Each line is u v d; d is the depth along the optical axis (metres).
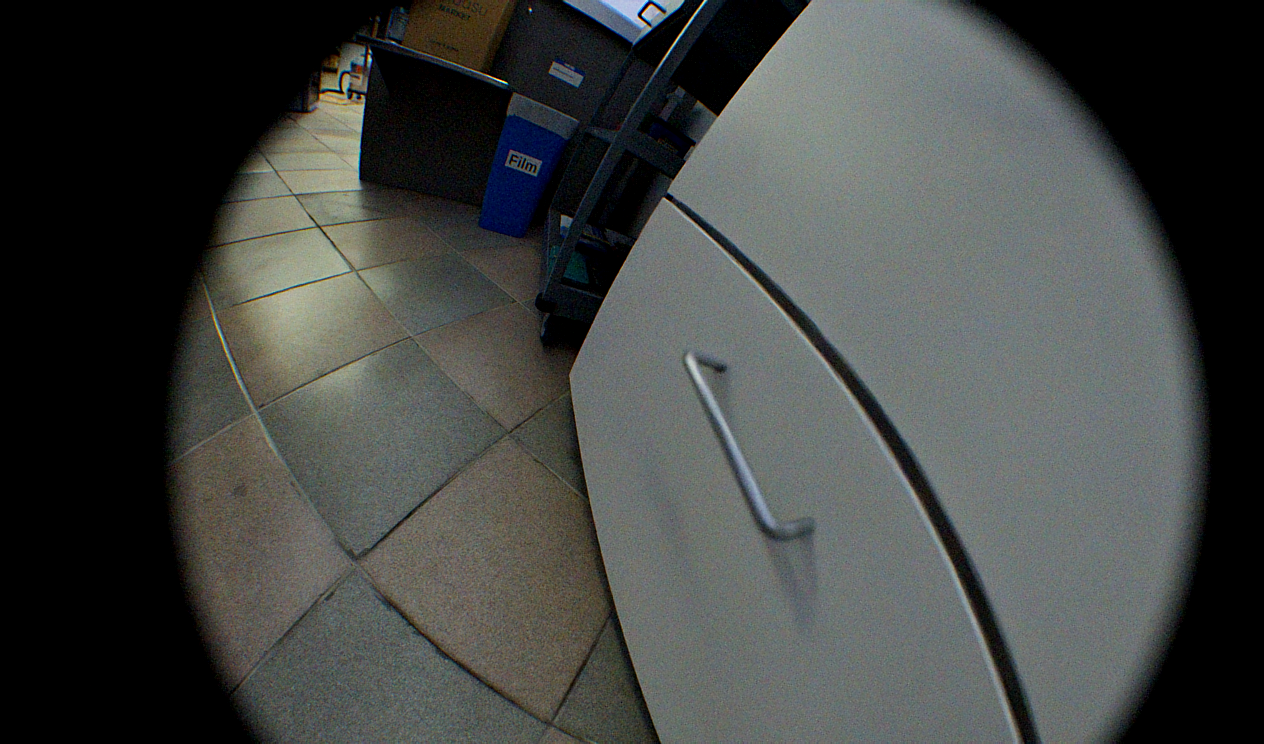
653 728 0.335
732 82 0.392
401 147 0.559
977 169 0.077
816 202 0.155
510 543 0.394
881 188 0.120
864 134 0.120
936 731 0.082
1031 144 0.053
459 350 0.518
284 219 0.306
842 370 0.168
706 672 0.209
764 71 0.180
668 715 0.243
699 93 0.541
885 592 0.120
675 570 0.248
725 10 0.221
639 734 0.320
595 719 0.306
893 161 0.110
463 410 0.460
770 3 0.185
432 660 0.240
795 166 0.165
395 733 0.163
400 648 0.223
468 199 0.862
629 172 0.985
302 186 0.372
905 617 0.110
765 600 0.176
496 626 0.314
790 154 0.167
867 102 0.113
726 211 0.222
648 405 0.296
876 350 0.132
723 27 0.247
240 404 0.180
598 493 0.380
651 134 0.619
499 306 0.663
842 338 0.147
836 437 0.149
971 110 0.068
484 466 0.433
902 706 0.099
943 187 0.093
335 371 0.319
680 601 0.240
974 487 0.094
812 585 0.152
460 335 0.539
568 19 0.435
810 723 0.135
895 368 0.125
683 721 0.225
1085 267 0.051
